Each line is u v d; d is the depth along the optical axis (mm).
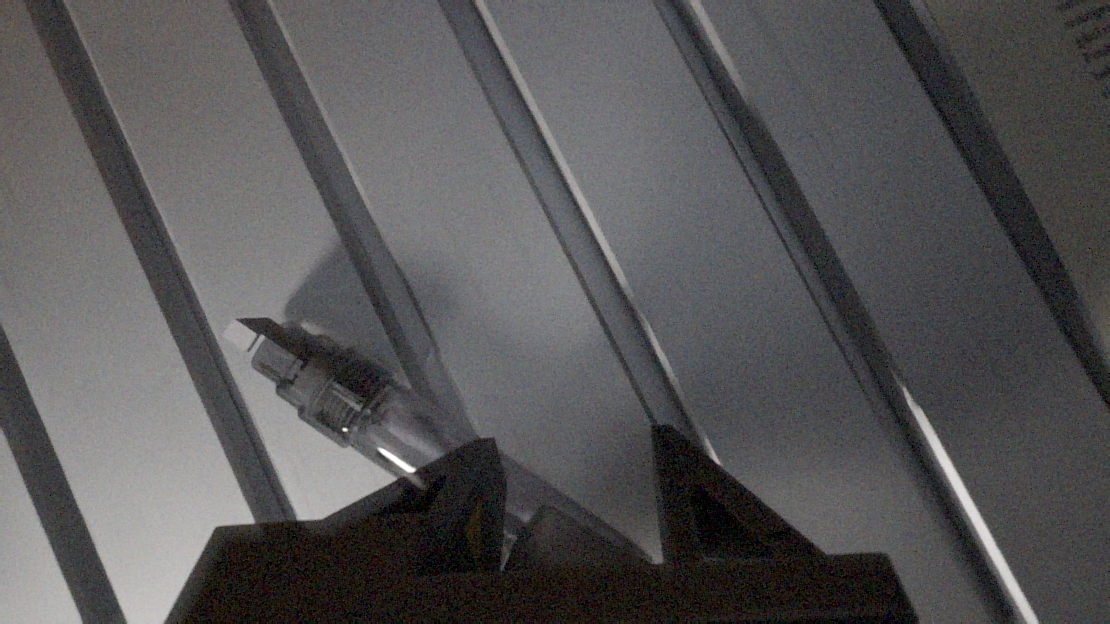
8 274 159
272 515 158
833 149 154
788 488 149
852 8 156
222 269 157
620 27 158
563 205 168
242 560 77
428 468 112
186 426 155
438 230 156
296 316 156
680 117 156
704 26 159
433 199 157
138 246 160
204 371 160
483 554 106
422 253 156
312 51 161
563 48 158
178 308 162
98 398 156
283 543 79
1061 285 154
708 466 111
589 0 159
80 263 159
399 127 158
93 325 158
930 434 149
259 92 160
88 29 163
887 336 150
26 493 155
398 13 161
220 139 160
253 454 163
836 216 153
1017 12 155
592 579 69
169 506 154
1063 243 150
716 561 69
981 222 152
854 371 151
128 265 158
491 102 159
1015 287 150
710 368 151
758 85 156
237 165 159
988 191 164
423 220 156
